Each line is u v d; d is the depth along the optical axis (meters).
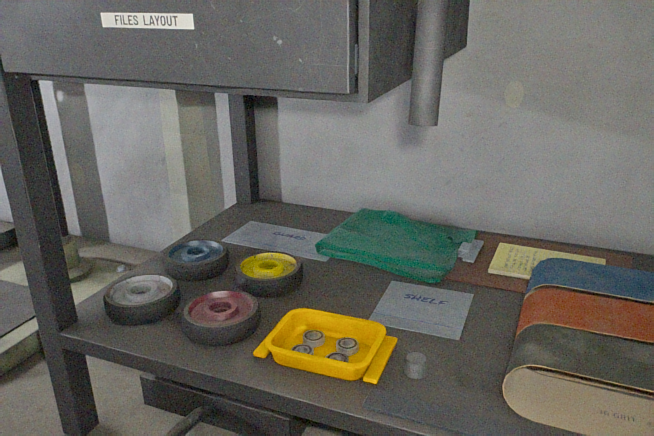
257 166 1.491
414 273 1.122
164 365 0.892
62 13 0.730
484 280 1.100
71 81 0.790
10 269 1.555
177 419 1.094
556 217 1.255
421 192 1.356
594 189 1.204
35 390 1.177
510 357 0.802
